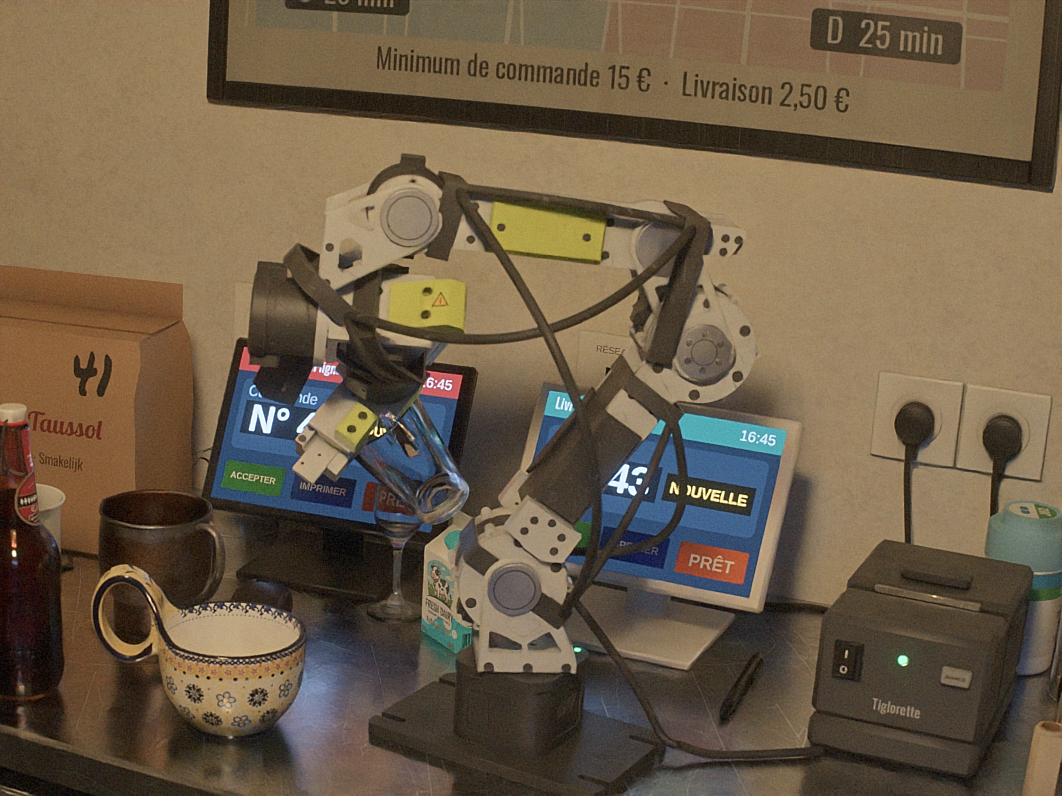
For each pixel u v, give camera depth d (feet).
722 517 5.178
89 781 4.394
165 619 4.565
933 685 4.459
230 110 6.145
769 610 5.620
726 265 5.614
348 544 5.821
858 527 5.643
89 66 6.322
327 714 4.703
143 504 5.109
